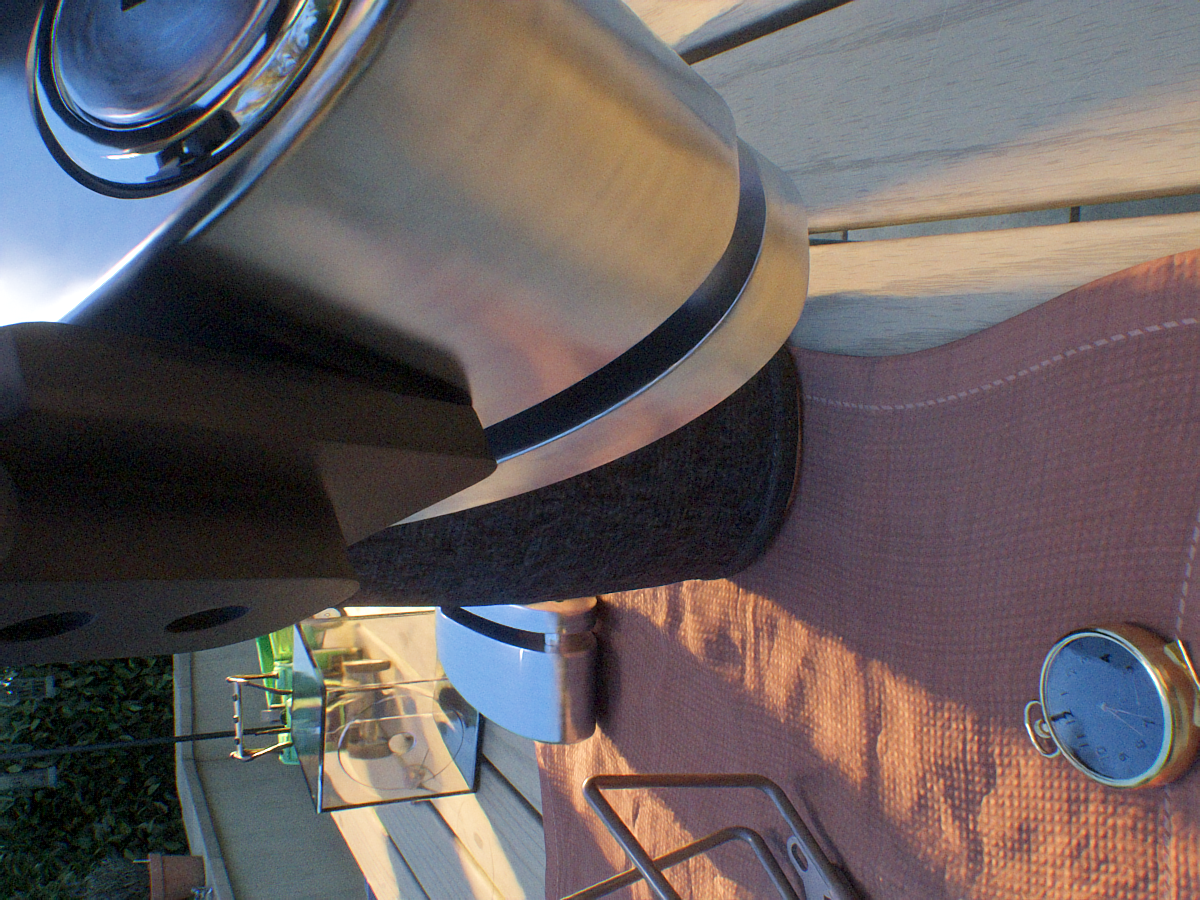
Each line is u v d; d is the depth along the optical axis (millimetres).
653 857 440
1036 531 260
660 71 83
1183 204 1147
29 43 79
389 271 77
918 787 301
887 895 313
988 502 274
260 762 4940
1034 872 267
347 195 70
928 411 291
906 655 301
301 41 64
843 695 328
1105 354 240
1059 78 253
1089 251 248
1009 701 270
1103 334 240
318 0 64
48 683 4385
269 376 78
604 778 317
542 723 459
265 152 65
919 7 293
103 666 5181
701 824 401
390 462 87
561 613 455
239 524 81
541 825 558
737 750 384
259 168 66
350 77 63
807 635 339
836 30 324
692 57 413
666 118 83
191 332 78
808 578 343
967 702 282
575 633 458
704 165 88
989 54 272
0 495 62
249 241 70
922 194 295
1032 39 260
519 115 72
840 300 327
